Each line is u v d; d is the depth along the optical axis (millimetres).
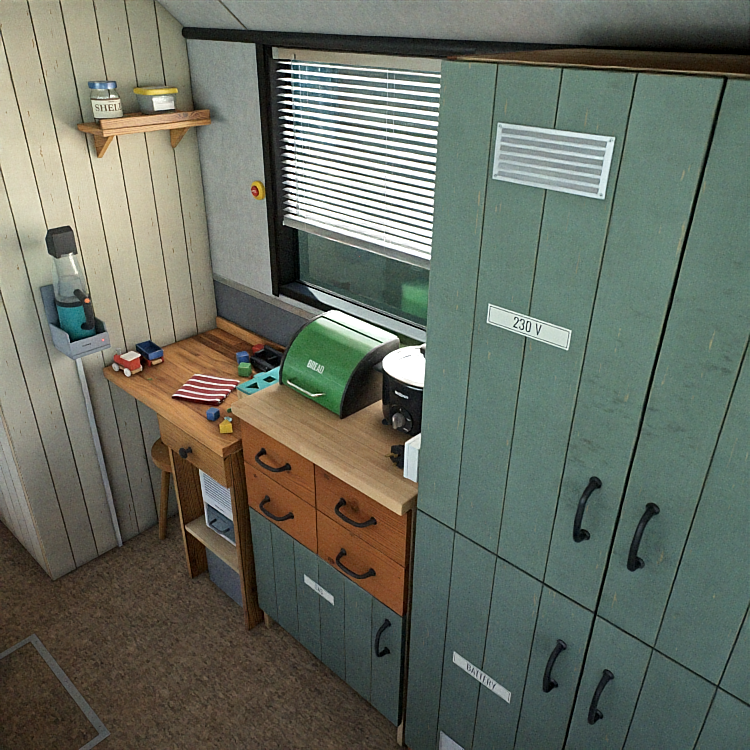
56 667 2072
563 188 935
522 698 1395
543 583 1240
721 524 951
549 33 1278
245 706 1964
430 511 1387
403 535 1481
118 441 2384
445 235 1110
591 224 928
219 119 2100
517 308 1061
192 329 2455
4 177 1830
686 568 1015
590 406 1031
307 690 2011
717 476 930
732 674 1025
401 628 1618
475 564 1347
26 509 2286
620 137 861
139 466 2489
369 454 1571
